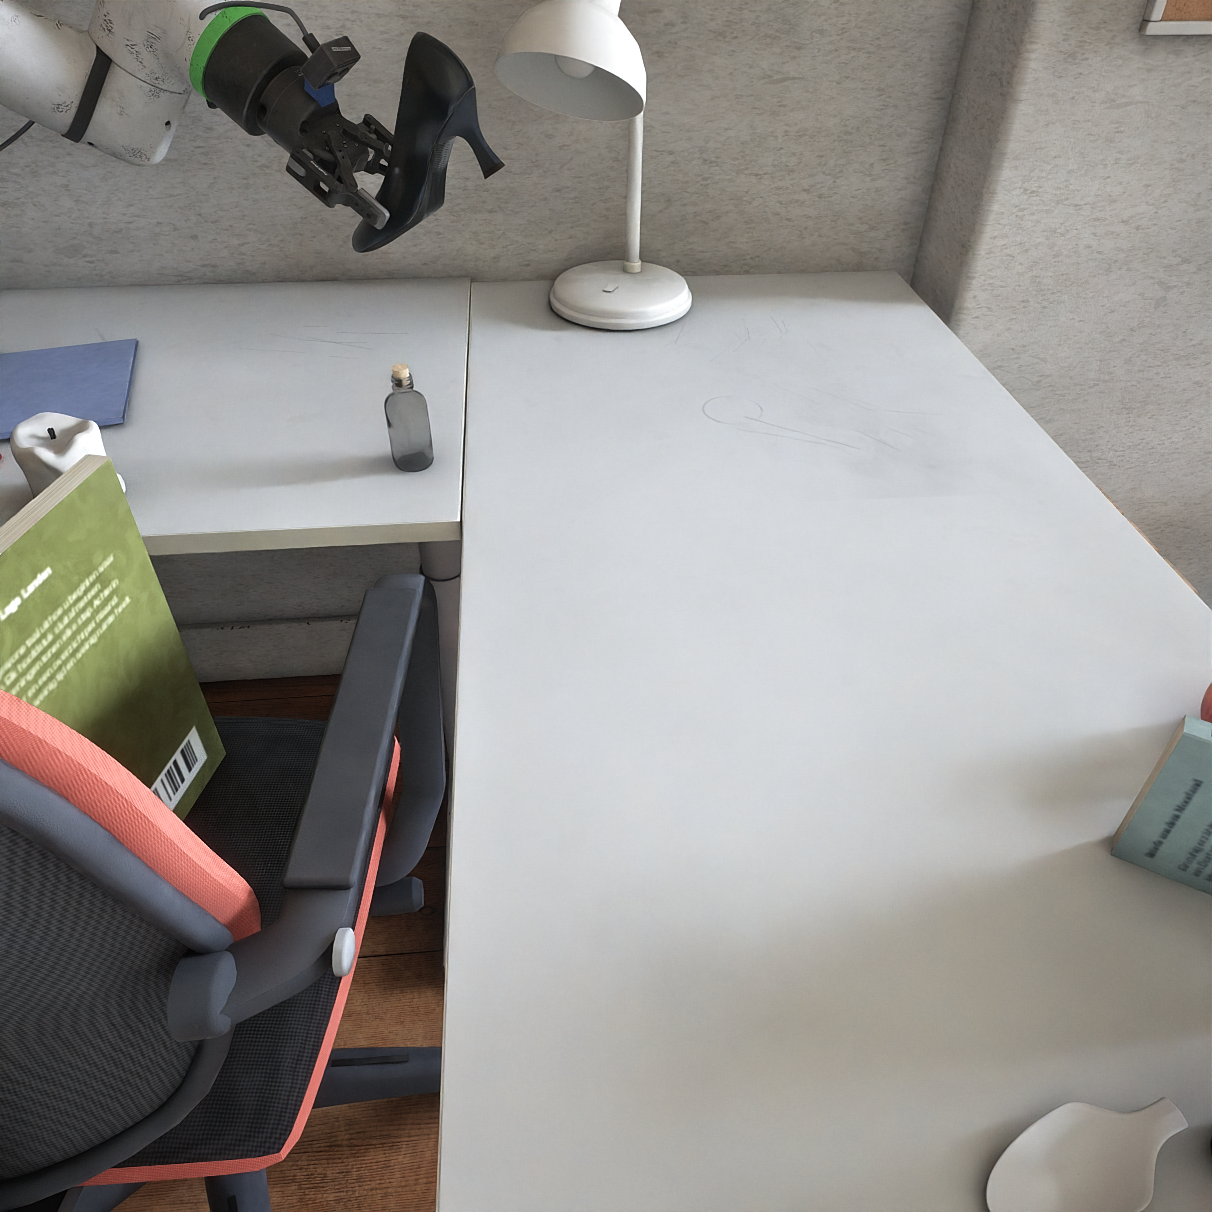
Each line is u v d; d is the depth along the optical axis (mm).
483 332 1142
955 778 606
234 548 824
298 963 507
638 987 494
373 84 1132
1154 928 523
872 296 1243
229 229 1222
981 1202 417
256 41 906
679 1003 487
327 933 520
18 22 898
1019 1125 442
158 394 1009
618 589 755
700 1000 489
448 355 1091
